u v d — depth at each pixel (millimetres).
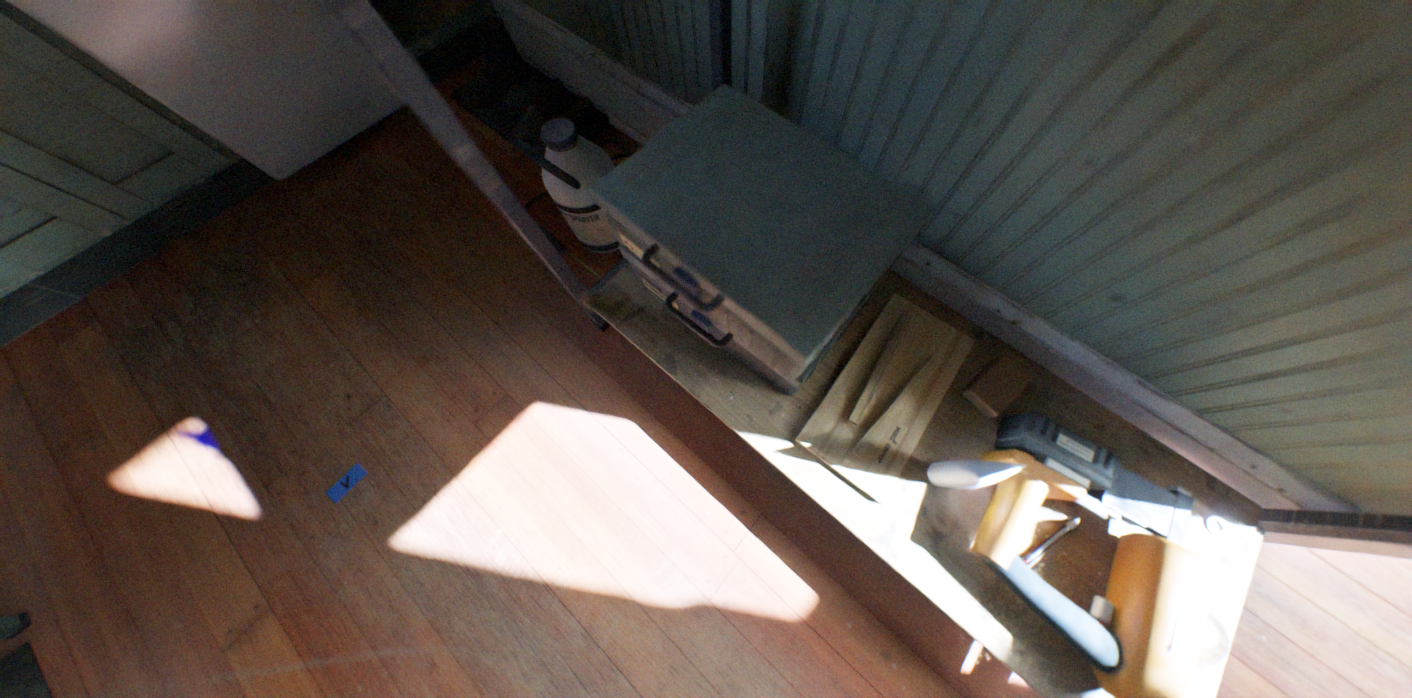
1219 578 537
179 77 751
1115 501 528
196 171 850
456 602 653
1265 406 509
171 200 894
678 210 485
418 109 340
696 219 480
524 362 814
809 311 430
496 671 618
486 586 662
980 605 528
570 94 1090
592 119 1036
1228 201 390
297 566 676
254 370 813
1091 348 619
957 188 573
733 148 524
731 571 667
